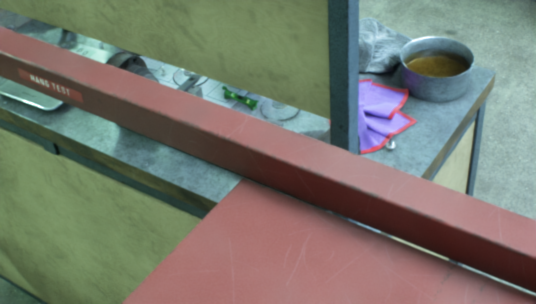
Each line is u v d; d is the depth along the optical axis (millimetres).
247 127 722
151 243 1608
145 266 1686
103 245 1743
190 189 1402
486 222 614
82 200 1672
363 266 641
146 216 1554
